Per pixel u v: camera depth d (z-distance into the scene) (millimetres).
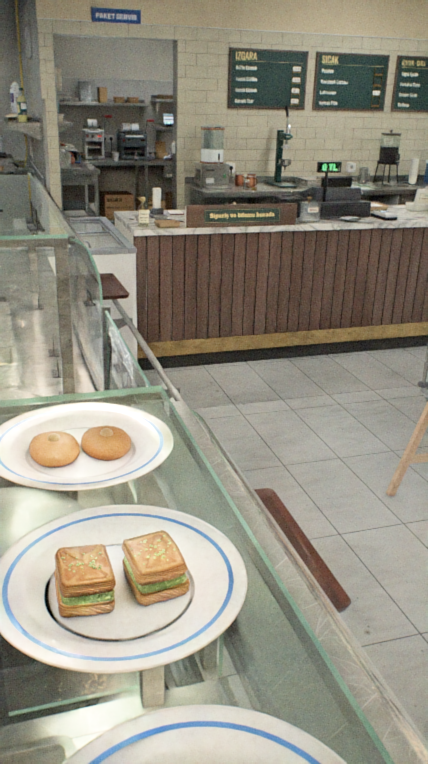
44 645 408
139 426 681
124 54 8463
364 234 4633
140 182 9084
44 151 6079
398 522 3007
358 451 3599
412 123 6965
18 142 8479
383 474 3386
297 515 3037
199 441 704
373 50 6577
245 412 4003
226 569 478
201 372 4557
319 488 3250
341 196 4789
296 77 6436
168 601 460
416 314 4992
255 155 6617
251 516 582
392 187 6623
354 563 2735
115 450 629
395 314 4940
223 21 6093
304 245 4537
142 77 8619
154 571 449
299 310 4703
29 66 6882
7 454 621
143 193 9148
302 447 3624
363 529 2951
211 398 4174
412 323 5008
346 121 6756
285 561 527
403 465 3122
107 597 445
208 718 363
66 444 628
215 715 365
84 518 529
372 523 2995
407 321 4992
